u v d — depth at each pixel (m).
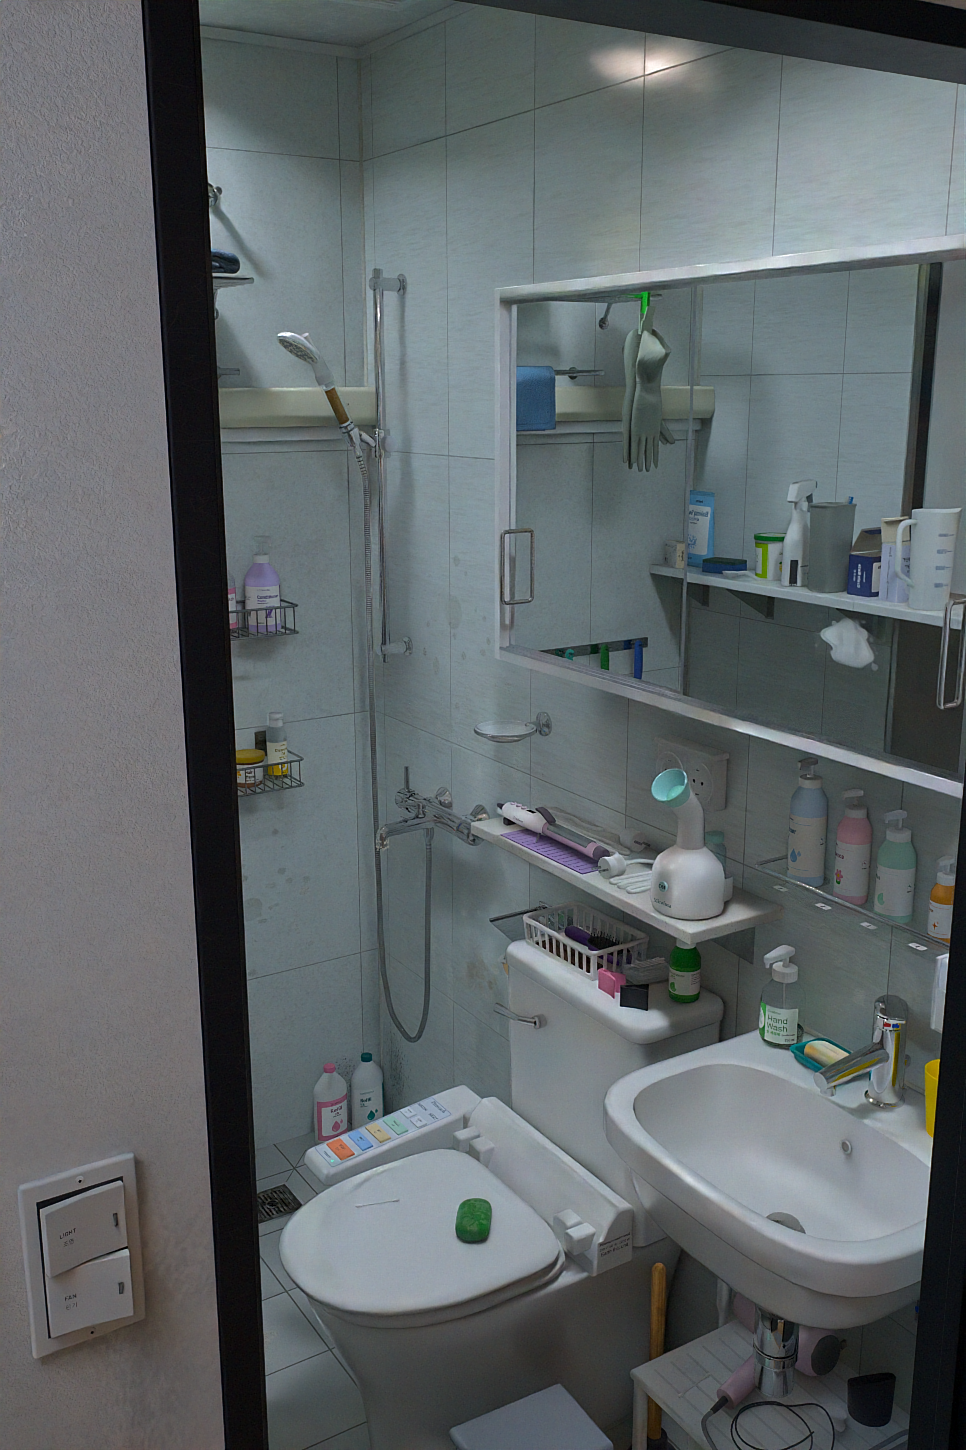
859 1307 1.579
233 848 0.841
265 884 3.109
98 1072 0.828
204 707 0.811
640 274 1.889
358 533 3.051
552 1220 2.234
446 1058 3.089
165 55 0.724
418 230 2.718
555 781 2.559
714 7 0.914
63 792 0.780
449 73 2.550
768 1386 1.832
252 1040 3.175
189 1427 0.917
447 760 2.903
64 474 0.744
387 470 2.960
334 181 2.853
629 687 2.034
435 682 2.902
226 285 2.643
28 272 0.713
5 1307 0.827
